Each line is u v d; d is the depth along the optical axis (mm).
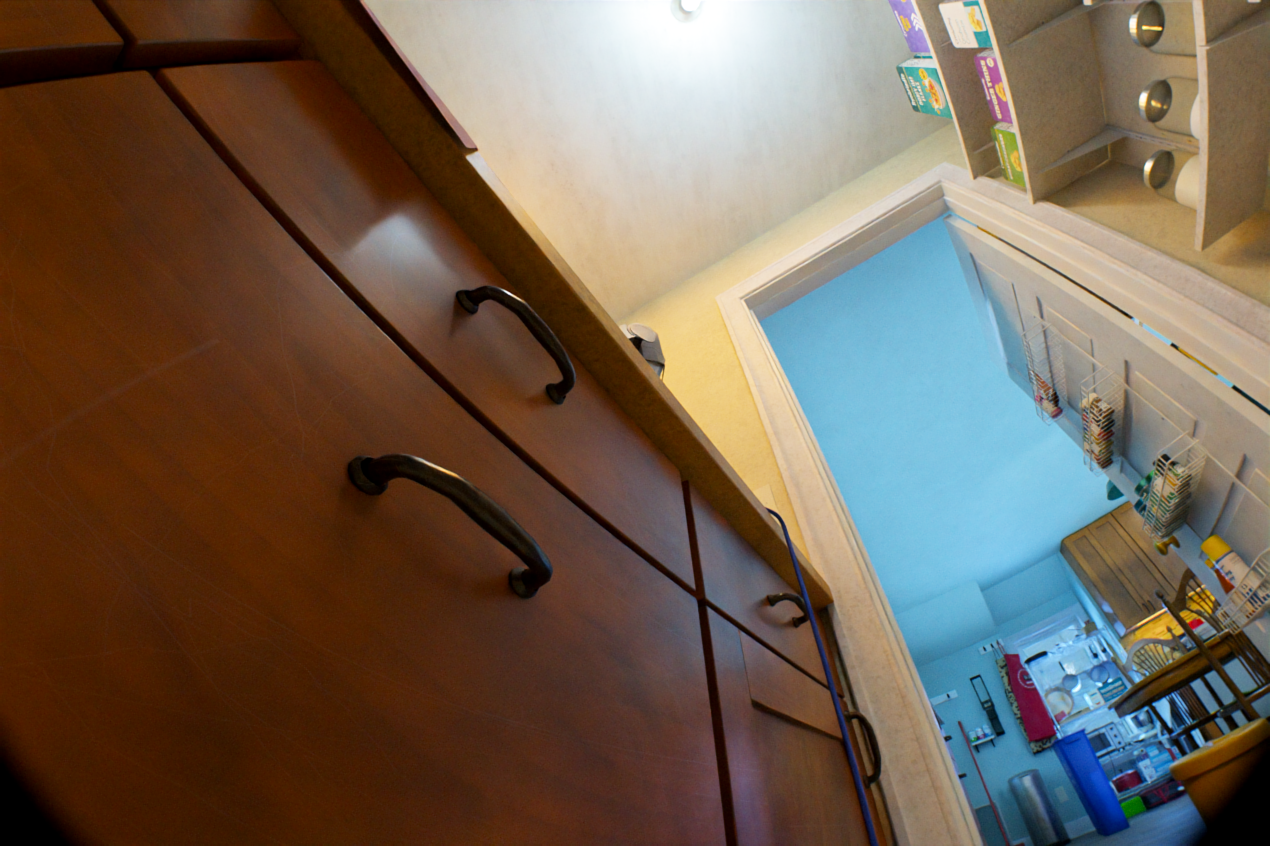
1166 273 707
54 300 91
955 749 3196
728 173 1859
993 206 1222
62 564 70
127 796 56
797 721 406
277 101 219
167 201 139
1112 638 2933
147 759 64
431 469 169
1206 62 472
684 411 514
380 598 146
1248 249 604
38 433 77
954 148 1571
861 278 2120
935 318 2246
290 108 227
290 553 127
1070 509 3398
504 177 1848
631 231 1988
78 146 110
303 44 286
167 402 113
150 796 60
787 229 1903
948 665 3810
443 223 326
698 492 510
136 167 130
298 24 278
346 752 104
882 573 3644
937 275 2113
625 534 325
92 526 80
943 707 3544
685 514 443
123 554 84
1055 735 2735
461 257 326
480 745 142
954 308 2215
